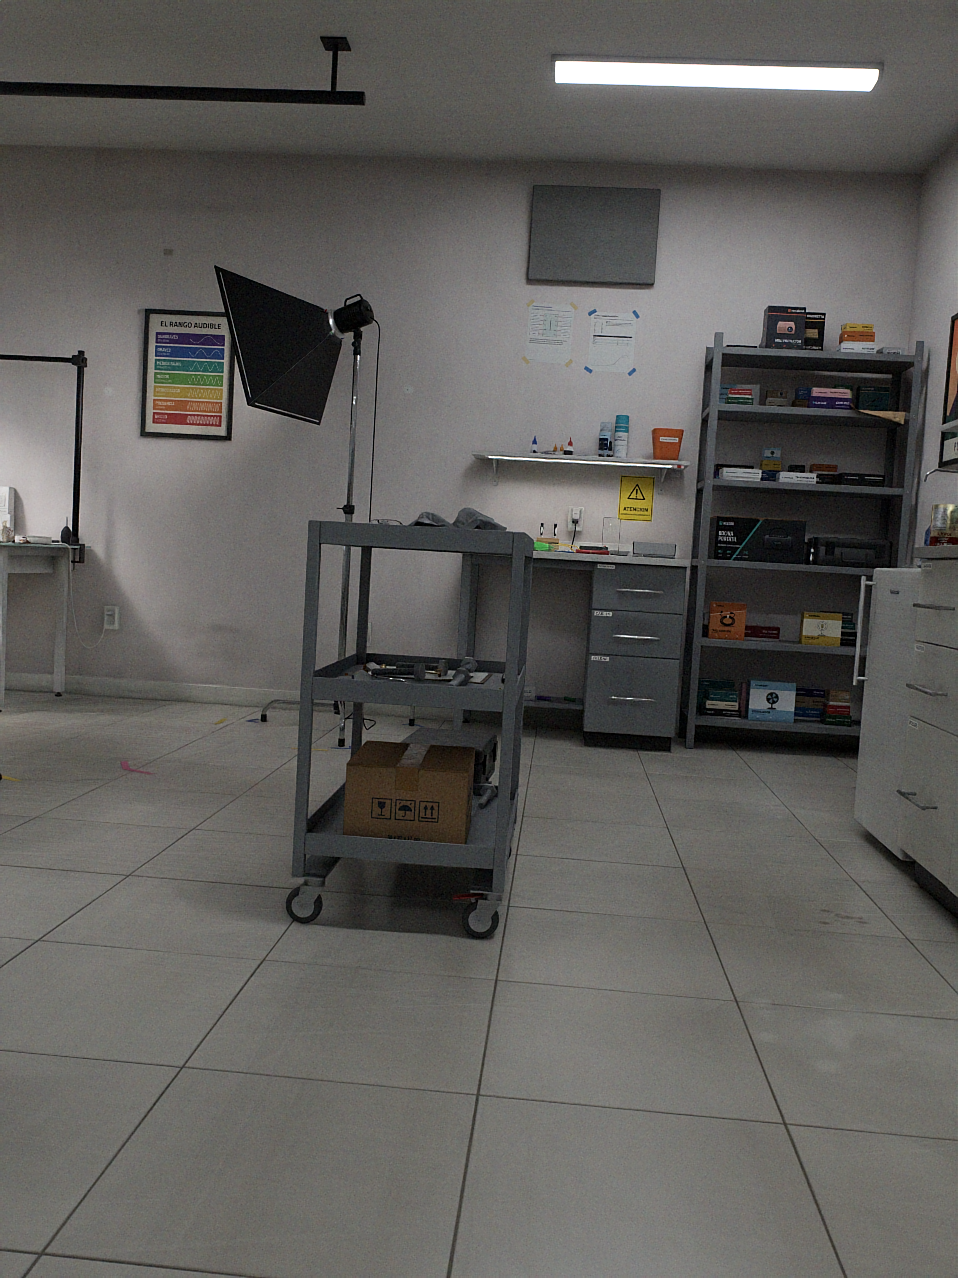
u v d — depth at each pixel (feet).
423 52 13.579
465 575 15.811
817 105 14.433
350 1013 6.228
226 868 8.875
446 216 17.202
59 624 17.659
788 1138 5.129
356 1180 4.577
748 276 16.912
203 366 17.617
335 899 8.252
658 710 15.667
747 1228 4.402
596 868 9.527
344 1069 5.551
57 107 16.013
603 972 7.089
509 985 6.778
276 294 15.423
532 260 17.000
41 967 6.629
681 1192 4.630
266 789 11.848
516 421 17.322
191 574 17.877
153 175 17.511
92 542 17.969
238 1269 3.970
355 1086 5.381
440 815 7.569
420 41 13.293
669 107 14.767
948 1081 5.816
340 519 17.634
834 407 15.883
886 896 9.181
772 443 17.043
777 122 15.048
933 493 15.205
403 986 6.663
